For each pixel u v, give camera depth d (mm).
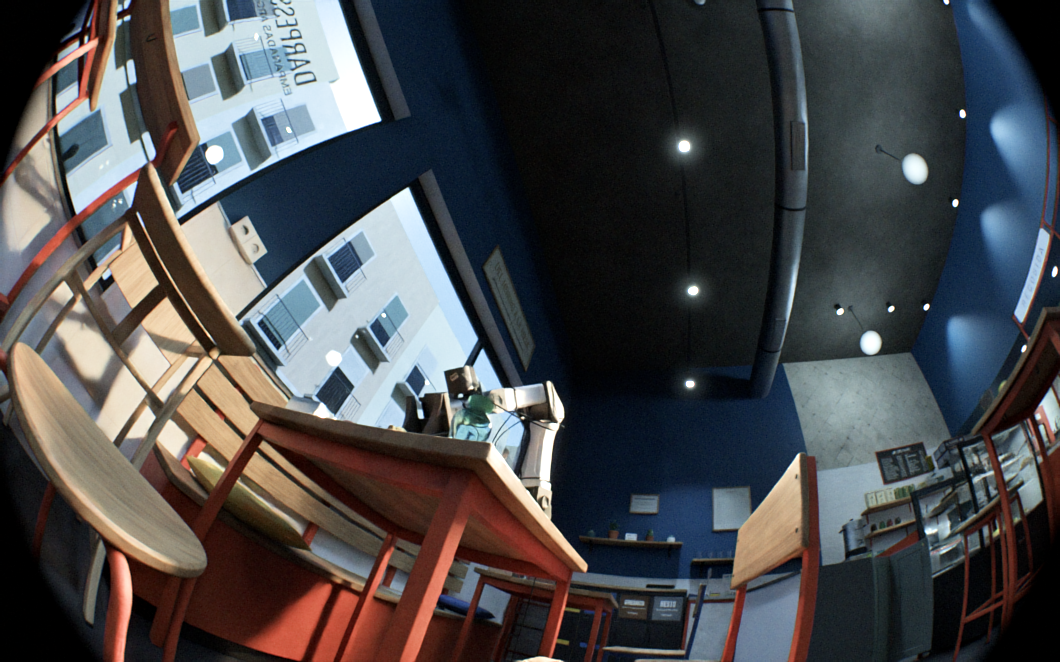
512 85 2928
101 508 63
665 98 2679
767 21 1539
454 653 1110
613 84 2719
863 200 2550
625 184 3378
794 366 4201
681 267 3840
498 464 410
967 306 1964
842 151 2344
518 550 540
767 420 3747
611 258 4010
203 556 171
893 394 3114
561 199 3672
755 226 3242
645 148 3069
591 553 3189
